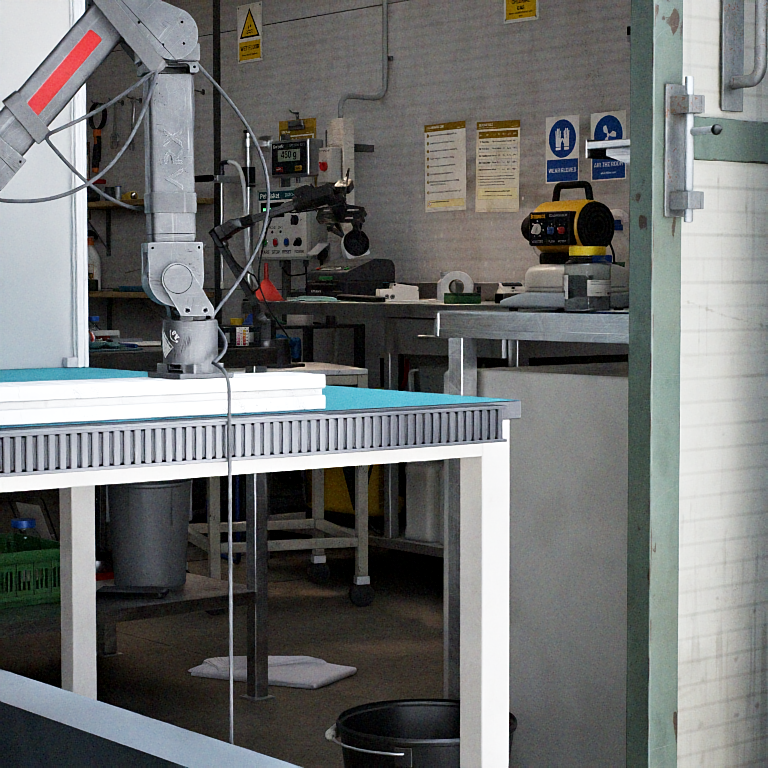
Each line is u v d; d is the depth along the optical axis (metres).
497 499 2.359
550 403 3.152
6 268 3.155
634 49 2.615
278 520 5.944
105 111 8.092
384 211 6.748
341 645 4.989
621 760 3.058
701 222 2.673
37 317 3.193
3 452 1.908
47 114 2.048
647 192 2.607
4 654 4.876
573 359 6.054
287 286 6.886
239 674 4.545
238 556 6.336
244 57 7.355
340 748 3.899
